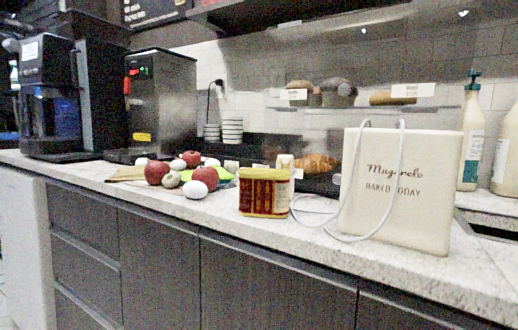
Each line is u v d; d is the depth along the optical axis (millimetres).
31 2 2099
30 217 978
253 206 443
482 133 631
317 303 397
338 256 340
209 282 524
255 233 410
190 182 531
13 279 1169
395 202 346
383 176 351
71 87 995
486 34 666
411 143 329
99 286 792
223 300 507
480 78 680
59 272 951
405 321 332
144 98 977
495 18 655
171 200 526
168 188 596
